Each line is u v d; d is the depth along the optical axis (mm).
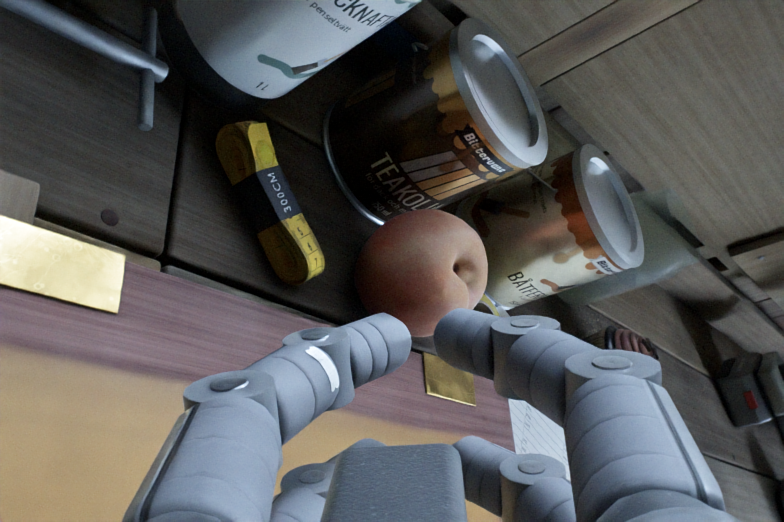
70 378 237
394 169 436
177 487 111
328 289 414
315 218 429
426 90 411
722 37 562
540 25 542
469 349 200
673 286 954
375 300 404
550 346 173
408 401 376
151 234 329
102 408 242
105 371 248
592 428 127
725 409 991
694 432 848
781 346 1209
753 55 582
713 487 104
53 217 296
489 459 209
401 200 453
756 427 1092
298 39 346
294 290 392
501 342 188
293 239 371
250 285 368
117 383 249
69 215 300
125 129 340
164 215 339
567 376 154
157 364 265
